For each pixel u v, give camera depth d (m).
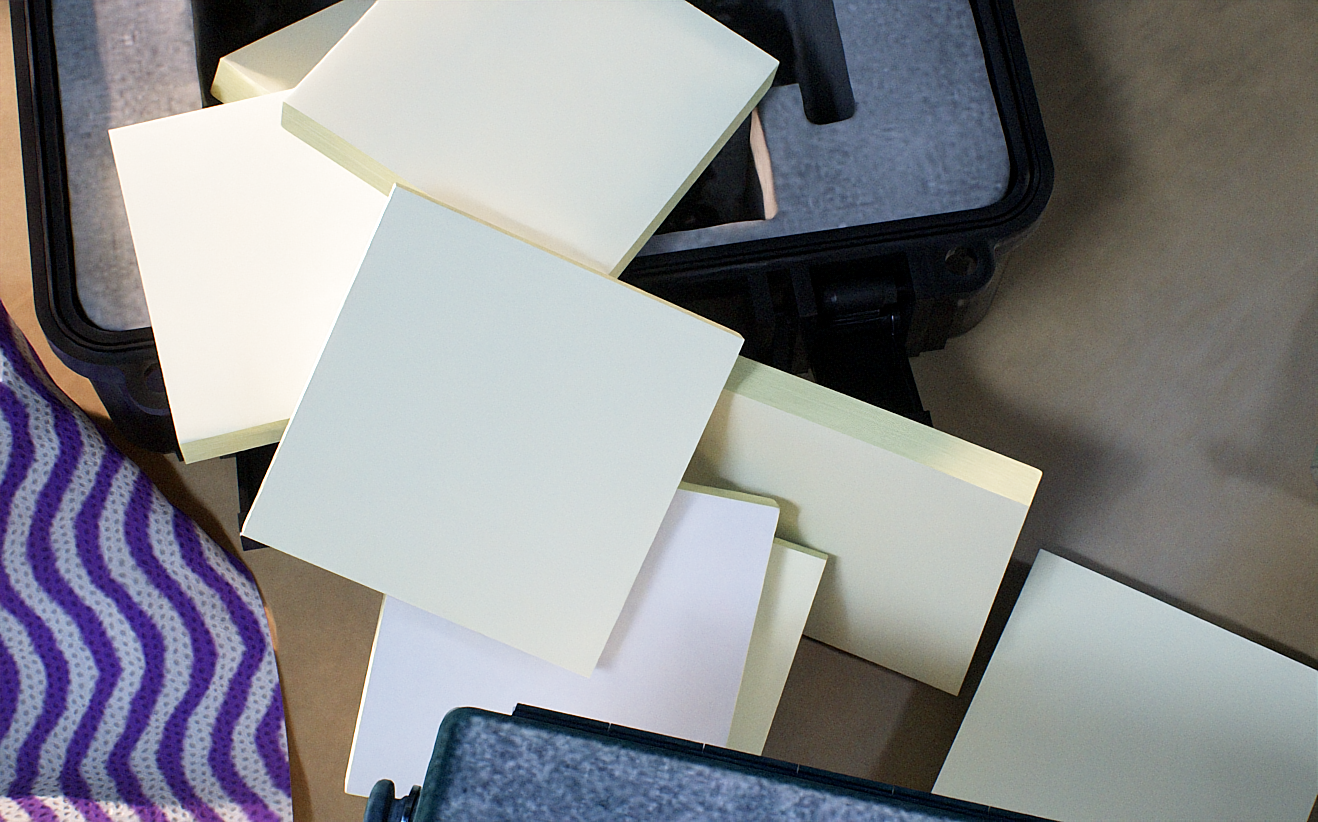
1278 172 0.668
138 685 0.608
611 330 0.546
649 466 0.551
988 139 0.595
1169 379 0.645
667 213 0.577
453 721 0.455
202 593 0.613
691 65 0.586
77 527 0.608
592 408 0.548
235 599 0.616
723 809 0.449
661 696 0.569
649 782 0.451
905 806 0.451
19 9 0.601
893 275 0.600
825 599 0.602
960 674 0.604
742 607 0.568
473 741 0.453
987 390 0.643
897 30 0.606
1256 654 0.606
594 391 0.547
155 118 0.594
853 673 0.615
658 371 0.548
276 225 0.570
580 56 0.582
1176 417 0.642
